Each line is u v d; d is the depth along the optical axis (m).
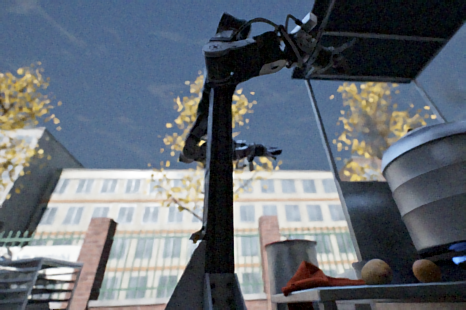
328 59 0.591
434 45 1.513
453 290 0.403
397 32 1.428
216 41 0.539
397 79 1.711
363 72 1.672
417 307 0.672
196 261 0.430
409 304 0.701
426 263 0.502
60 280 2.109
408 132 0.918
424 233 0.702
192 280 0.411
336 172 1.185
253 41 0.509
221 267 0.439
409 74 1.703
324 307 0.384
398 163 0.820
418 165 0.754
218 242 0.462
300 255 1.449
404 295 0.392
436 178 0.696
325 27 1.384
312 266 0.649
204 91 0.821
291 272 1.437
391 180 0.862
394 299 0.761
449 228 0.639
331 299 0.380
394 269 0.931
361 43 1.481
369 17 1.345
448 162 0.697
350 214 1.049
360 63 1.607
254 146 0.923
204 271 0.425
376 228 1.022
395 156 0.820
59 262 2.118
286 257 1.453
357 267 0.754
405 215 0.783
